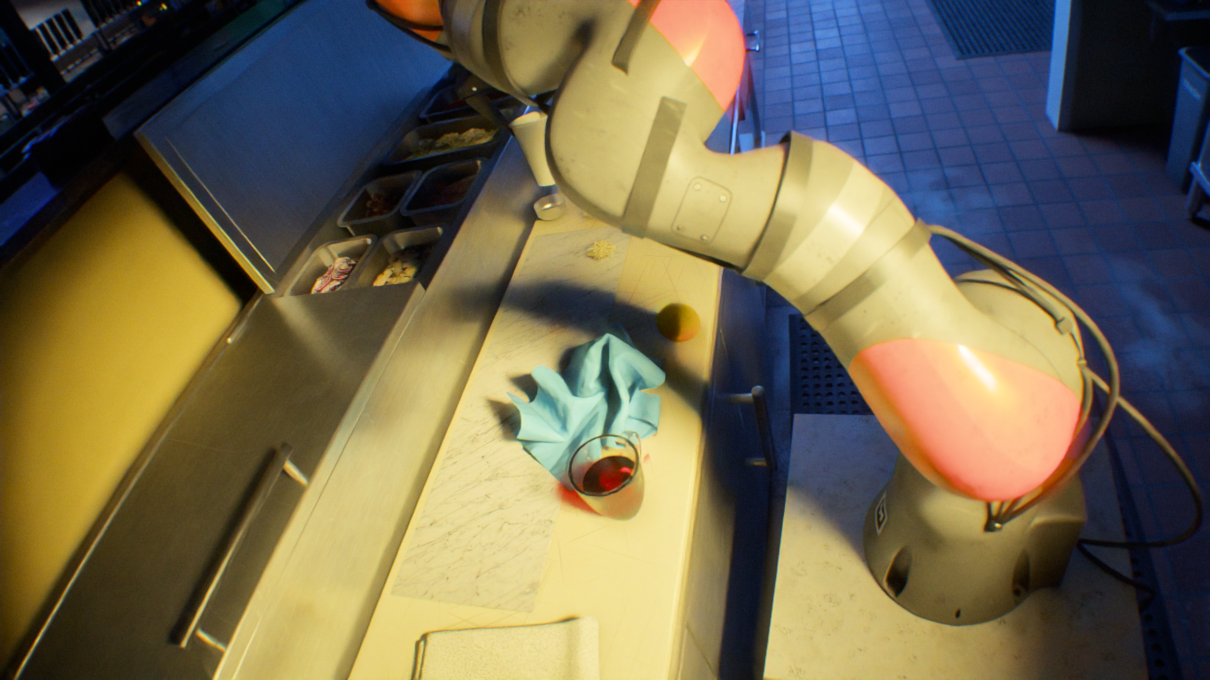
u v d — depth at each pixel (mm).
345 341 961
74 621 718
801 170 522
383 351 924
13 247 842
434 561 875
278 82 1171
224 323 1391
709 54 514
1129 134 2365
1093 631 687
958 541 675
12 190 3542
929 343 508
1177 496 1399
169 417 966
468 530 896
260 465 822
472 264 1182
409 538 918
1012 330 513
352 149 1350
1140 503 1426
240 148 1082
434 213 1263
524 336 1153
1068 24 2197
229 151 1060
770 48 3819
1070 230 2119
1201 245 1879
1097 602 707
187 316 1299
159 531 790
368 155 1397
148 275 1215
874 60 3364
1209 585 1232
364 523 865
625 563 795
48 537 976
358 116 1375
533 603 790
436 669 747
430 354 1042
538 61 620
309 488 770
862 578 838
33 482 964
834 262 527
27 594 925
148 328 1209
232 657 634
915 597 767
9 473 925
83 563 791
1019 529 661
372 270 1181
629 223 562
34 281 991
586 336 1105
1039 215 2216
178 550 755
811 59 3569
